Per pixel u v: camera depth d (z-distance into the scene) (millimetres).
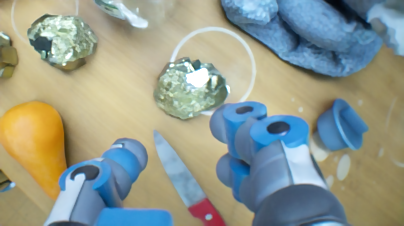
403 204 139
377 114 181
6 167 246
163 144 219
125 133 234
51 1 282
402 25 73
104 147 234
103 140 236
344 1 145
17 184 239
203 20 246
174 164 212
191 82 191
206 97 190
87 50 241
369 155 172
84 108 247
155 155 224
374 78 191
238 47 233
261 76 222
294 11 176
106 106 244
